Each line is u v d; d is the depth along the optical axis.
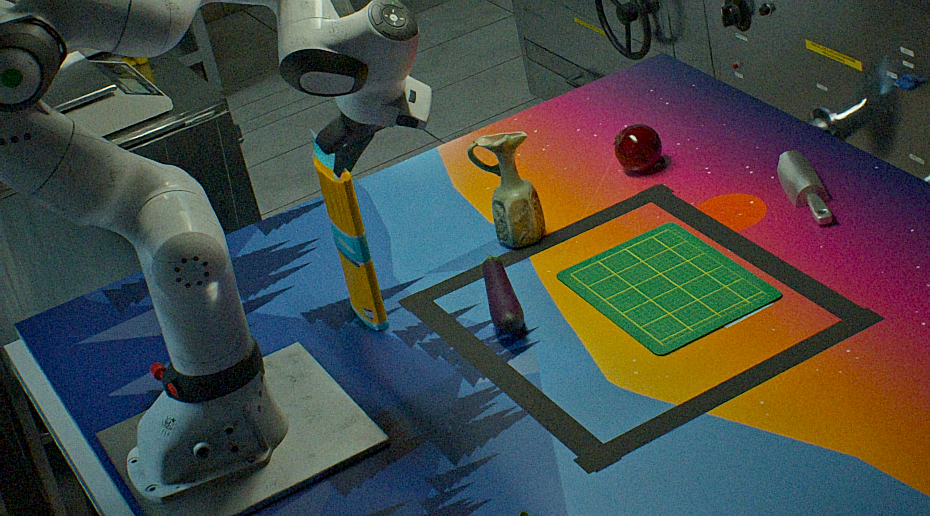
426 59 5.597
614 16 4.276
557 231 2.771
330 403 2.423
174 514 2.255
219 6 6.224
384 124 2.330
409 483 2.249
